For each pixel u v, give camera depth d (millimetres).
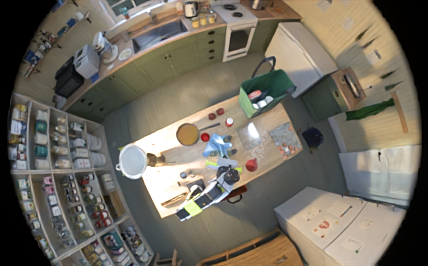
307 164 1953
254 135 1095
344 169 1879
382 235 313
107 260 847
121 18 1075
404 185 578
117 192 1752
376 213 514
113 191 1673
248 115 1045
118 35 1246
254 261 1222
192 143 1049
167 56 1532
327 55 1367
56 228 514
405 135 605
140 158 812
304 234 967
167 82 2170
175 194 1027
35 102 632
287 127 1085
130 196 1843
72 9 513
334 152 1987
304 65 1515
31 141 660
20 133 423
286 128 1094
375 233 382
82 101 1287
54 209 598
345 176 1876
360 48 887
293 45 1492
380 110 918
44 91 943
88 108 1512
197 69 2215
